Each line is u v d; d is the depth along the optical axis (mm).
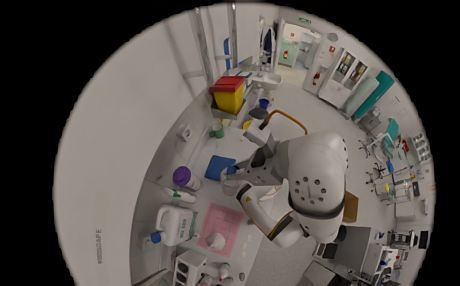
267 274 1352
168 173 494
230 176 328
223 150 721
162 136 104
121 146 55
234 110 633
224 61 117
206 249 600
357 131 1911
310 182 97
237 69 608
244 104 692
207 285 462
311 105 2002
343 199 92
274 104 1951
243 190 380
